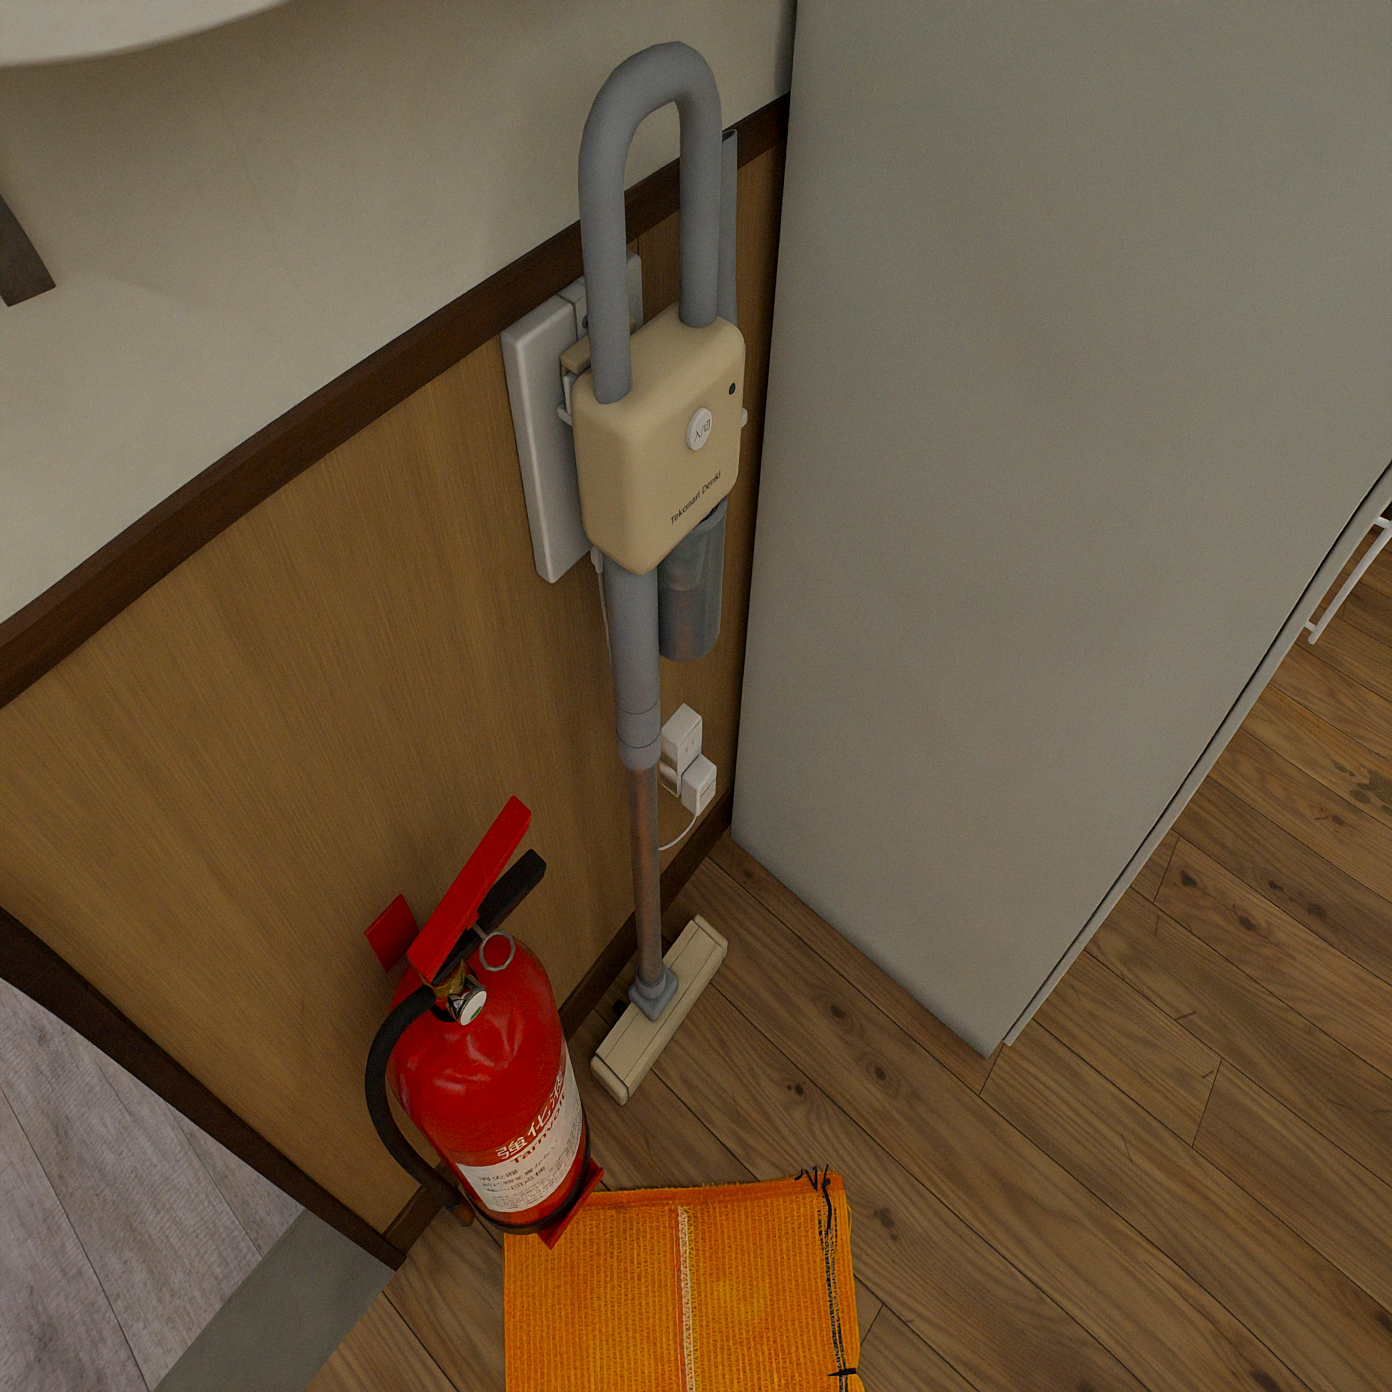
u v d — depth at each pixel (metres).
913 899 1.090
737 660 1.105
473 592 0.615
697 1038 1.190
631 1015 1.161
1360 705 1.517
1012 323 0.608
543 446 0.577
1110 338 0.564
